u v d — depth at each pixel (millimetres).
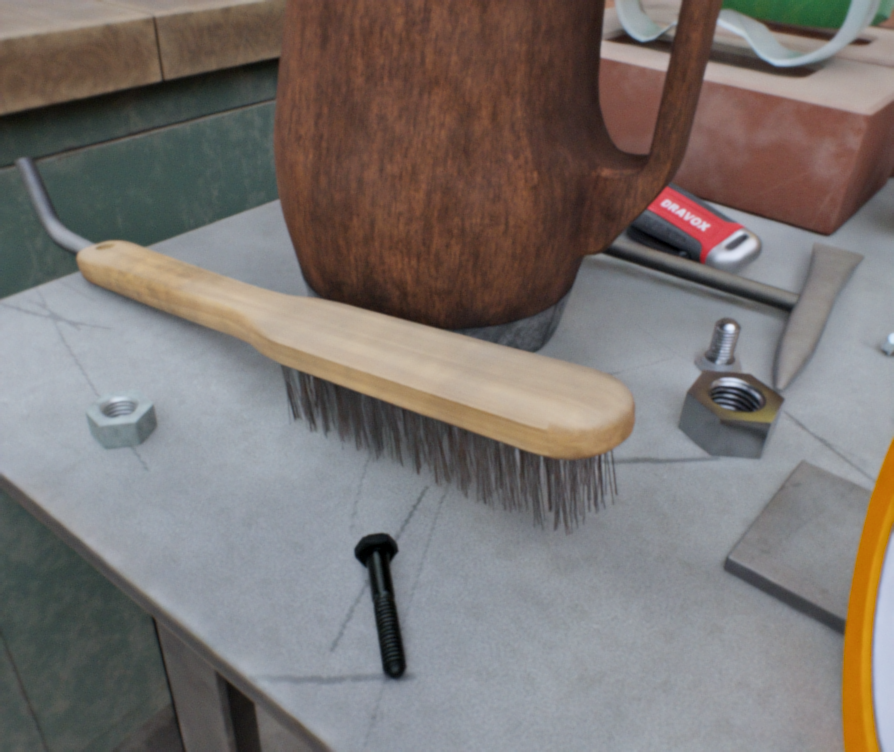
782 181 453
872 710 189
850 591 230
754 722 201
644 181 282
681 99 264
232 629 217
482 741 194
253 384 310
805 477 271
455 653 214
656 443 292
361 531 249
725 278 375
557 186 281
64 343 327
